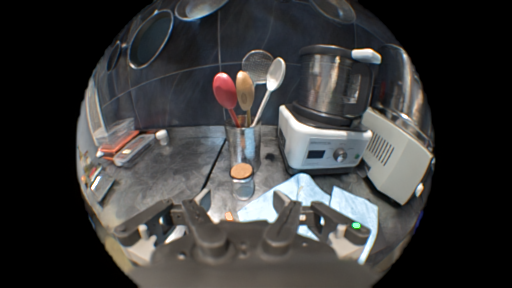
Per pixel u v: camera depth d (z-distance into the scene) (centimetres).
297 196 26.7
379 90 25.2
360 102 18.5
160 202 7.0
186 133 56.8
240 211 25.9
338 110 24.9
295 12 26.5
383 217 18.9
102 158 39.5
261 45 36.2
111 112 48.5
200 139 56.0
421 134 10.9
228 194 30.3
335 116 25.3
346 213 22.4
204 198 10.1
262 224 6.2
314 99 27.3
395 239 11.1
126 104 47.2
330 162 30.4
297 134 27.3
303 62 26.6
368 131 26.2
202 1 19.2
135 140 56.0
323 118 26.3
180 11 19.1
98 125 36.4
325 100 25.3
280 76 24.7
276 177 35.6
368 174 31.1
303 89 29.6
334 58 19.1
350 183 31.5
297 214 6.2
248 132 28.1
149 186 30.0
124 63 31.9
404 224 12.6
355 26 23.4
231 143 30.5
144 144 50.3
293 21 29.2
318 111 27.7
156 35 24.6
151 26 21.3
